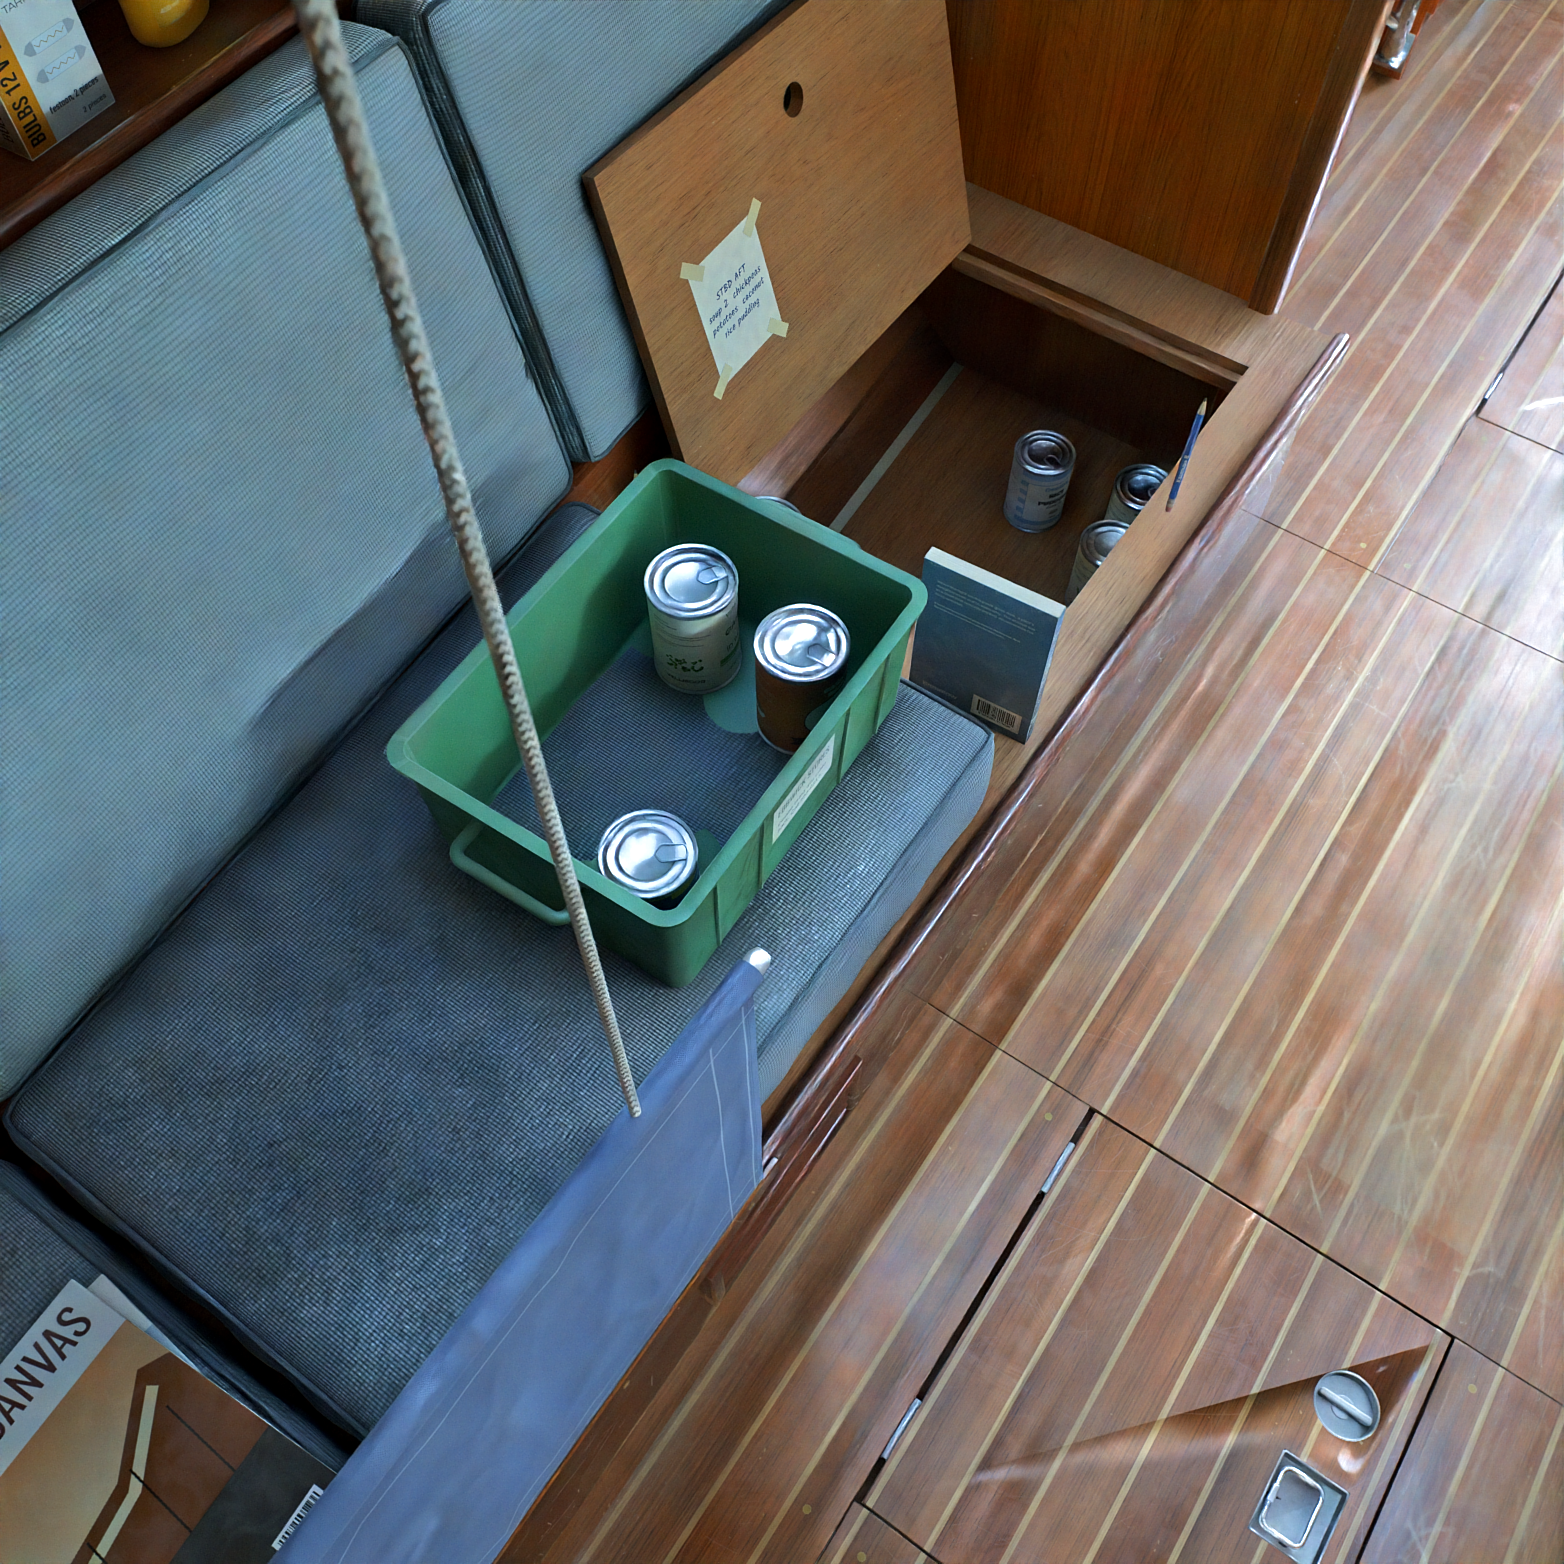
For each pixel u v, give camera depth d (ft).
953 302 6.353
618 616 4.024
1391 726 5.727
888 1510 4.263
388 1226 3.298
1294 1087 4.946
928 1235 4.681
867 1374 4.460
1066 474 5.821
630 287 4.195
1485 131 7.741
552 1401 2.897
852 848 3.804
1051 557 6.010
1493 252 7.225
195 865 3.667
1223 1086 4.947
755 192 4.494
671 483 3.891
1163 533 4.882
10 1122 3.447
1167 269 5.585
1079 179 5.549
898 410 6.369
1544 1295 4.588
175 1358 3.106
